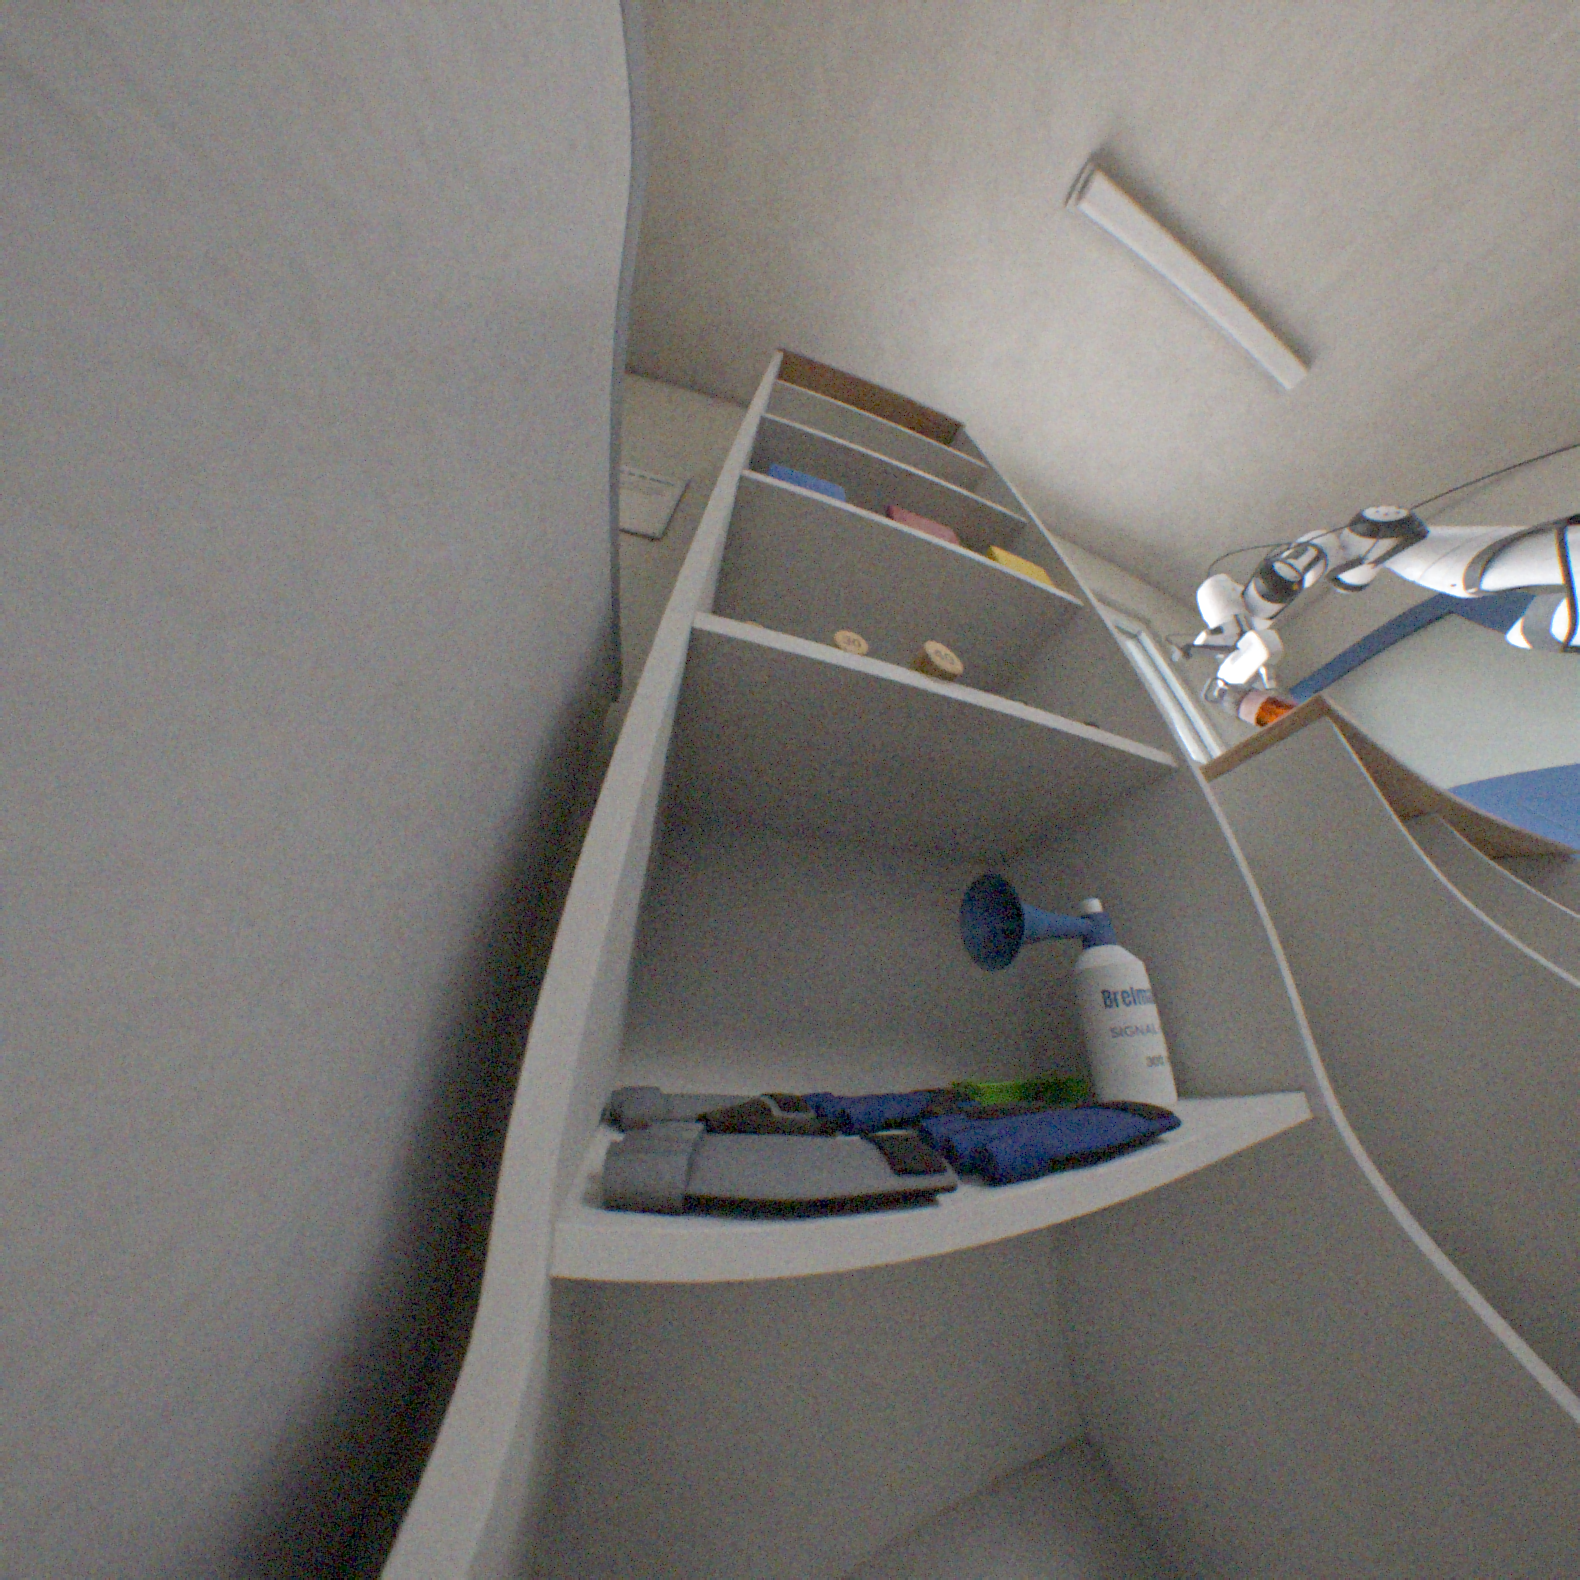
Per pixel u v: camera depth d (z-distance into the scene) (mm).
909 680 319
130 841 53
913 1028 465
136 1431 76
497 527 168
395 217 69
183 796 60
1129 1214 310
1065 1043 447
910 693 325
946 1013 486
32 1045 50
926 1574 219
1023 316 1191
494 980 264
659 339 1319
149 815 55
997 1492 247
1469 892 424
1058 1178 163
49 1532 72
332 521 85
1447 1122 201
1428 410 1170
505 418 147
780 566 529
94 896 51
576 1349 200
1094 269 1019
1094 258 993
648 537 831
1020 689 654
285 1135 88
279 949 89
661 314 1249
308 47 58
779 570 534
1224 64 751
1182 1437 233
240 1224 79
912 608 574
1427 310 1004
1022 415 1479
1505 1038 191
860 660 314
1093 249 972
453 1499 70
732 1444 226
